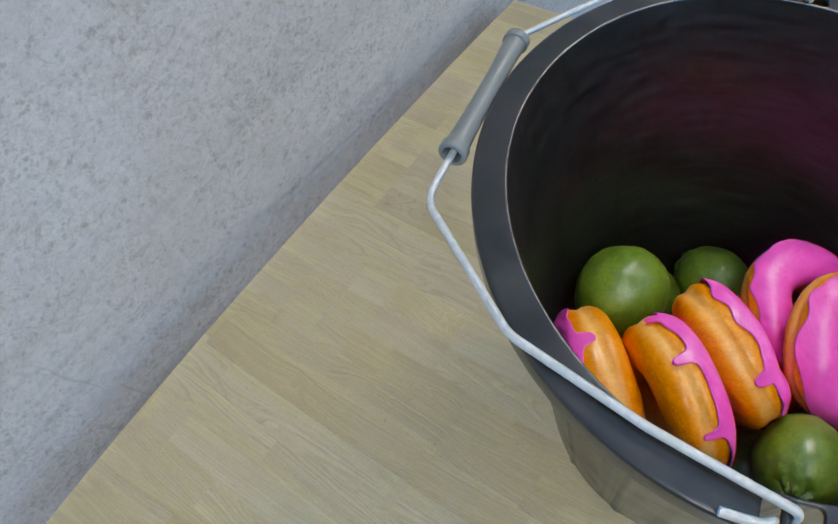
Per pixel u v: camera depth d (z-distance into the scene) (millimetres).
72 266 481
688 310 370
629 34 367
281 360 563
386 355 555
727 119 427
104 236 496
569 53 347
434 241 613
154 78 468
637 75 391
